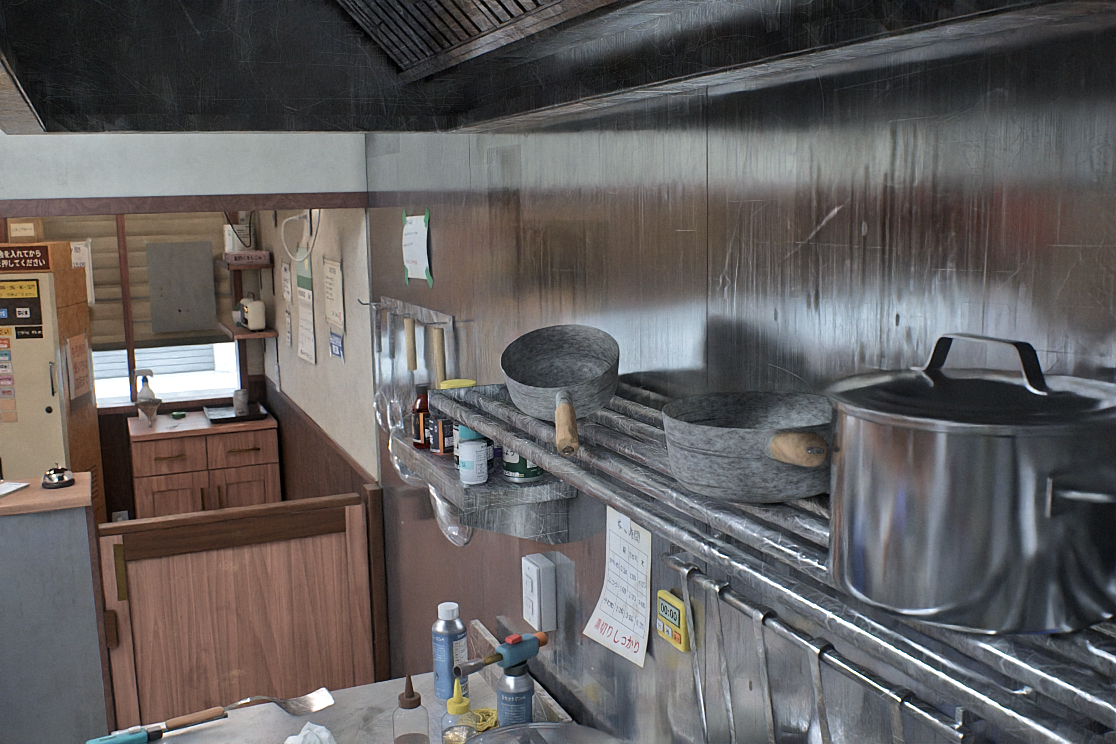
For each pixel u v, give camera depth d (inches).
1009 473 26.30
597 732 64.51
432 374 99.98
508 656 71.89
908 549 27.76
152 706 116.42
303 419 168.11
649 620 62.71
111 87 73.61
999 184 35.88
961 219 37.62
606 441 52.07
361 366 127.20
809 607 30.23
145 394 191.32
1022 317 35.44
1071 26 32.63
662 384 58.98
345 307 132.84
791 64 43.61
